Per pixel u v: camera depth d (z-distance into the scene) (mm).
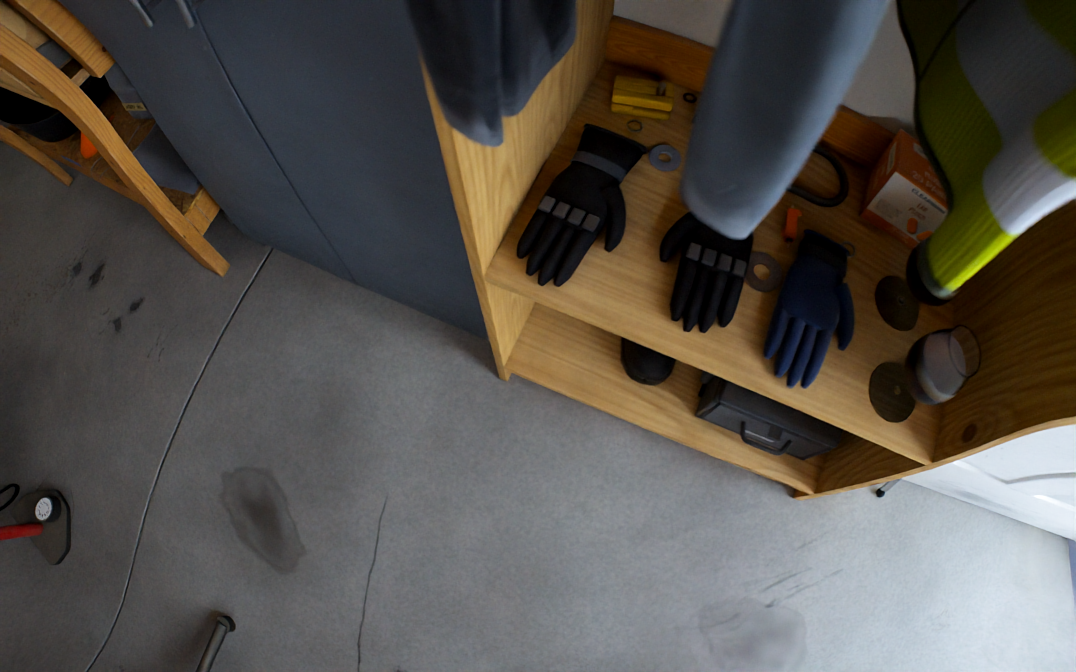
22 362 1217
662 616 1033
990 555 1012
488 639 1021
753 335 689
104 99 1269
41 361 1219
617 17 773
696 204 350
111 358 1225
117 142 760
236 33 478
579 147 761
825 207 757
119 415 1169
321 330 1249
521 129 618
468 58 300
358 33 432
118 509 1079
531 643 1018
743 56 231
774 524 1093
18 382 1193
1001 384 499
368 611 1036
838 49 186
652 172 773
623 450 1155
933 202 627
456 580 1064
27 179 1496
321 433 1167
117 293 1294
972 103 264
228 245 1334
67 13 564
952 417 611
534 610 1042
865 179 778
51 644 941
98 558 1022
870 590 1023
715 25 715
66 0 509
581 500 1120
